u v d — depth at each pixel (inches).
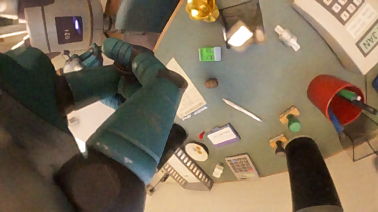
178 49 13.08
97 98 3.67
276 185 11.34
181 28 11.69
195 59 12.54
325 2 3.39
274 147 11.41
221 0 8.35
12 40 20.20
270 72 8.97
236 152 14.85
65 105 2.49
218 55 10.06
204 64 12.24
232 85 11.55
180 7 10.56
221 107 13.34
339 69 5.14
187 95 15.21
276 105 9.75
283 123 9.28
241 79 10.78
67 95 2.52
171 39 12.96
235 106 11.78
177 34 12.27
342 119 4.40
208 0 7.64
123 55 3.83
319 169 5.23
